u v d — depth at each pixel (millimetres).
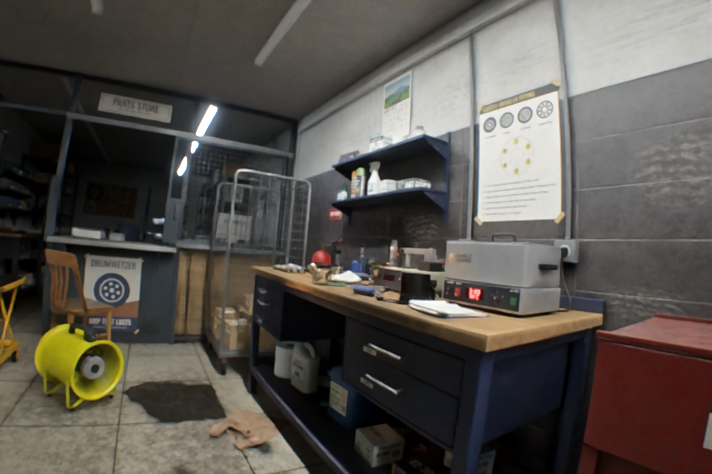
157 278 3094
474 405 751
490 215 1562
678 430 449
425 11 1850
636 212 1010
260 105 3494
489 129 1606
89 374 1705
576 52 1232
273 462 1486
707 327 677
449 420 809
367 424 1554
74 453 1261
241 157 5790
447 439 803
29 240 3713
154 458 1366
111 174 6690
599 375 592
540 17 1380
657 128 960
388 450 1255
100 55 2465
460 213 1727
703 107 833
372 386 1102
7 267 3898
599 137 1140
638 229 1000
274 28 2141
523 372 915
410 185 1839
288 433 1778
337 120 3050
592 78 1174
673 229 902
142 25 2088
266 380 2056
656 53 961
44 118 3994
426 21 1942
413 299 1111
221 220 3381
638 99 1015
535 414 959
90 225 6464
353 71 2666
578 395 1038
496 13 1558
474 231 1637
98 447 1350
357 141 2709
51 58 2461
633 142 1030
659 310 911
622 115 1066
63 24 2004
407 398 954
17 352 2031
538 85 1389
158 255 3020
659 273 927
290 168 3788
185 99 3275
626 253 1028
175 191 7360
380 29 2078
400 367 999
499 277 1017
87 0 1779
